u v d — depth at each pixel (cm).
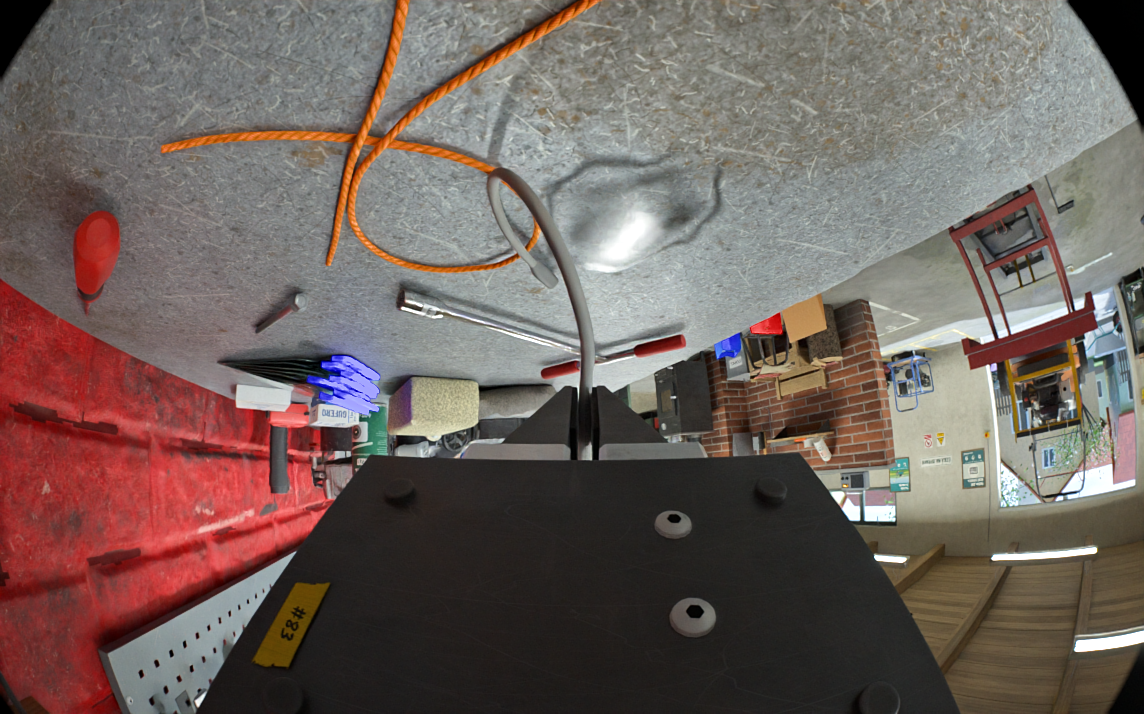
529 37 8.0
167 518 33.8
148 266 14.5
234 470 56.6
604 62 9.3
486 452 9.4
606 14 7.5
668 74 9.7
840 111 9.8
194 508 41.5
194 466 42.9
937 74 6.1
